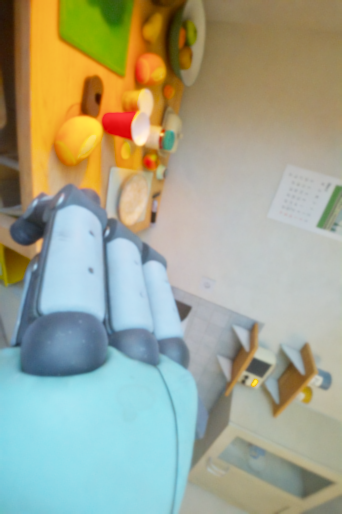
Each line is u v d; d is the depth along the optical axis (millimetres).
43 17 284
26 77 309
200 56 711
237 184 912
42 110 345
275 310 1045
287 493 1051
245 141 840
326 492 929
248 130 821
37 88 322
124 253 78
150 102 544
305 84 696
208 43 758
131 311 63
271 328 1087
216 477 1262
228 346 1221
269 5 585
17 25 323
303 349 1031
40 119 349
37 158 372
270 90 743
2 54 732
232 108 813
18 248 509
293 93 720
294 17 603
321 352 1026
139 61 501
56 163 416
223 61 763
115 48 428
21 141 410
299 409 1140
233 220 973
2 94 480
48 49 311
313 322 990
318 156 761
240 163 877
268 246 953
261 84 747
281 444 948
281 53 688
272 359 1018
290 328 1047
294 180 818
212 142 889
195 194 997
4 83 781
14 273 894
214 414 1375
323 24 595
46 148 382
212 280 1111
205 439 1320
